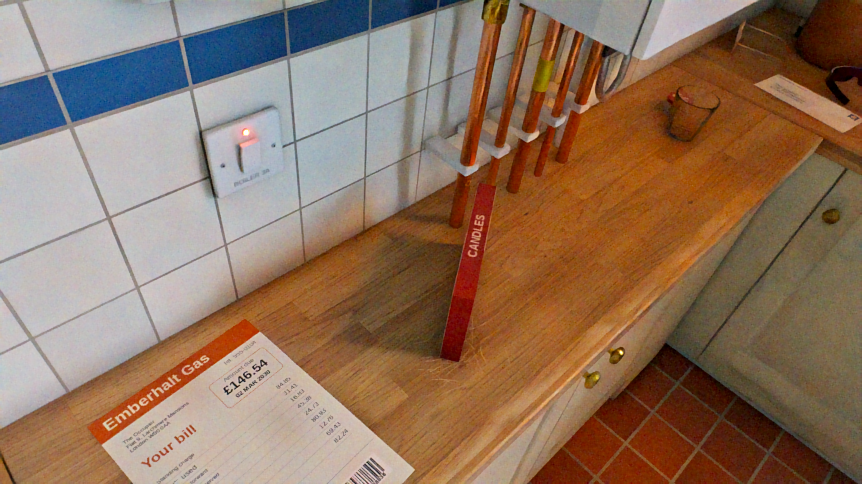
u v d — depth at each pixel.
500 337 0.780
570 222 0.958
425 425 0.680
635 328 1.139
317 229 0.810
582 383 1.061
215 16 0.523
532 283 0.854
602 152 1.108
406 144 0.840
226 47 0.547
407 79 0.758
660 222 0.981
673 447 1.685
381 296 0.808
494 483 1.031
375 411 0.686
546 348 0.775
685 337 1.882
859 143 1.228
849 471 1.670
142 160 0.556
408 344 0.757
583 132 1.150
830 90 1.368
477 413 0.698
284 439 0.649
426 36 0.735
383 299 0.805
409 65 0.745
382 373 0.723
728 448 1.701
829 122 1.273
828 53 1.432
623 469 1.622
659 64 1.354
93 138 0.509
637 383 1.826
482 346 0.767
